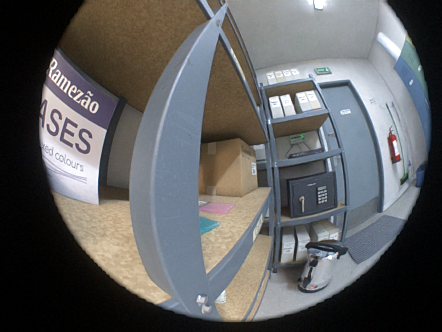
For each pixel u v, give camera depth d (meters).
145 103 0.324
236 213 0.205
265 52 1.513
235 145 0.498
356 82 1.012
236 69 0.241
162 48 0.167
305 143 1.105
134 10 0.066
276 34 1.203
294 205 0.622
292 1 0.681
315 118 0.847
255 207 0.244
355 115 0.966
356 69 1.057
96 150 0.085
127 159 0.277
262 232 0.744
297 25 1.002
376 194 0.422
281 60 1.629
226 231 0.119
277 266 0.363
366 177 0.626
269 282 0.217
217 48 0.191
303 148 1.094
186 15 0.117
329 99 1.219
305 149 1.080
